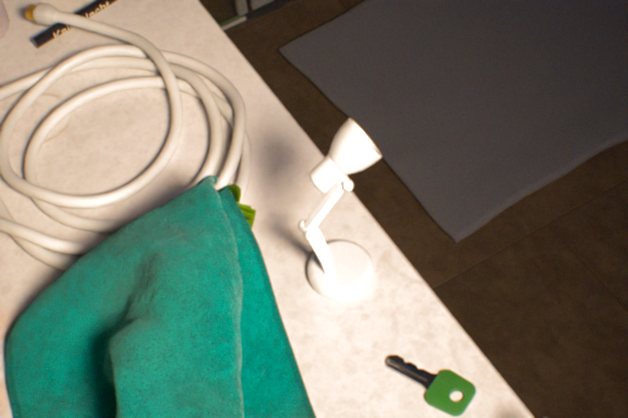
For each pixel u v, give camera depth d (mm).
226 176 743
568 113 1822
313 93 1906
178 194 750
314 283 690
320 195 739
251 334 649
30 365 667
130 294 648
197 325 625
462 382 644
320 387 652
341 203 734
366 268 692
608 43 1913
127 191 745
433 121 1836
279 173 754
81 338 668
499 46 1930
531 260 1662
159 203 746
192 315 626
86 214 745
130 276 648
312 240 667
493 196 1726
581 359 1554
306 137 771
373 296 688
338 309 684
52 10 843
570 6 1976
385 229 1718
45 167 774
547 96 1847
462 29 1961
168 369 616
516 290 1632
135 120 794
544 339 1578
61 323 667
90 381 663
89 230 732
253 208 737
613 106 1822
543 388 1532
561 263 1654
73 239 733
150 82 807
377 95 1879
